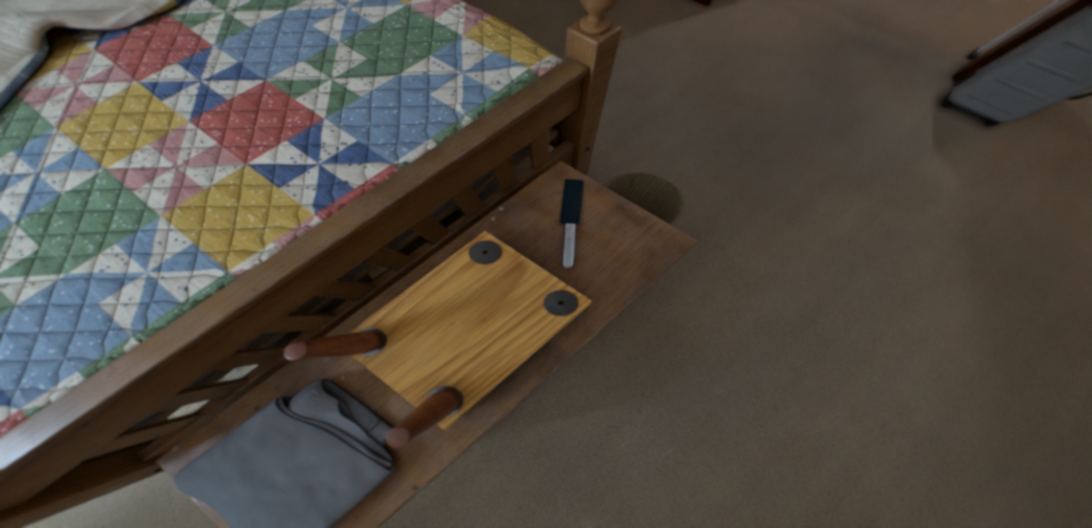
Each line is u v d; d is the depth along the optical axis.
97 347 0.441
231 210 0.500
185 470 0.492
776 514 0.888
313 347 0.382
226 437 0.502
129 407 0.463
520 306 0.535
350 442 0.514
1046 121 1.252
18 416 0.417
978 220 1.135
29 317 0.454
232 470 0.483
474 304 0.536
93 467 0.559
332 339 0.419
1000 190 1.168
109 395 0.407
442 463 0.529
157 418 0.641
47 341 0.444
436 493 0.907
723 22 1.410
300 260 0.456
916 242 1.113
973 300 1.054
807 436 0.943
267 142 0.535
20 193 0.510
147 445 0.641
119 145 0.535
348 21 0.612
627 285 0.612
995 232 1.121
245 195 0.507
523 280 0.547
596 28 0.496
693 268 1.091
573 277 0.617
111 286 0.466
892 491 0.902
